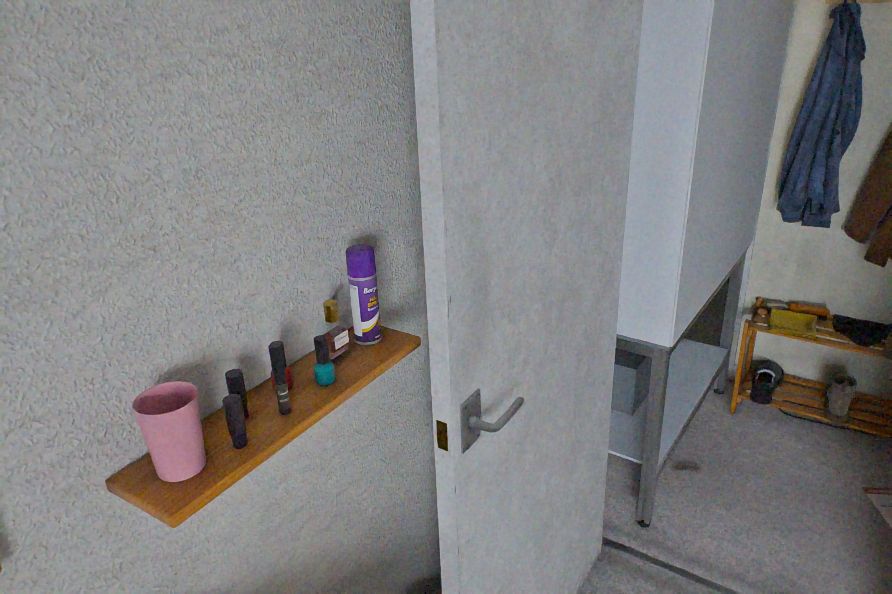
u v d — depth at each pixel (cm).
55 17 71.3
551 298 146.0
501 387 133.7
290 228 104.8
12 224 71.7
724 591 210.7
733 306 288.1
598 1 134.9
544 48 119.9
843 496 246.8
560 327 153.9
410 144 126.2
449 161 101.7
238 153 93.8
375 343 115.8
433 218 104.3
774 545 227.1
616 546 227.8
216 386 98.9
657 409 215.1
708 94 177.4
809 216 267.2
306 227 107.7
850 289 276.9
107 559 89.8
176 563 99.6
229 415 88.6
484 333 122.8
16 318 74.0
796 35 255.0
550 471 167.8
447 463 123.5
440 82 95.7
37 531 81.0
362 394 129.4
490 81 106.9
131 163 81.2
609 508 244.3
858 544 226.9
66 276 77.5
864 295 275.0
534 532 166.8
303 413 97.8
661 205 188.4
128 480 86.2
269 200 100.1
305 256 108.8
